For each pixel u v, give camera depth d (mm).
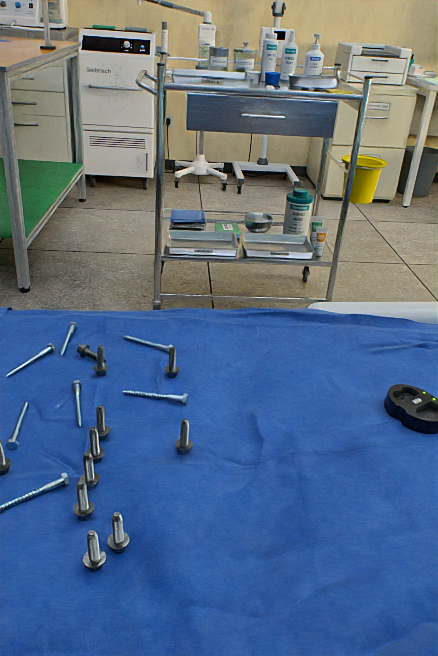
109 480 643
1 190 2823
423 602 531
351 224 3446
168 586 530
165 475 653
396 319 1020
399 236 3313
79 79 3174
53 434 710
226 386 834
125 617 500
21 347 874
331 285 2211
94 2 3735
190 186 3930
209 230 2414
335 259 2159
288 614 526
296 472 677
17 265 2343
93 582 534
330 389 828
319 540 593
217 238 2313
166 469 663
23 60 2171
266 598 541
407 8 3853
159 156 1938
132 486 633
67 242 2914
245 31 3864
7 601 510
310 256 2193
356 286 2673
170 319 963
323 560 572
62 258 2737
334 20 3862
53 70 3410
